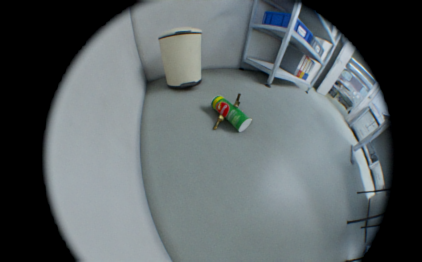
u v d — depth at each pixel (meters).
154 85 0.549
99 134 0.114
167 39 0.216
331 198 0.282
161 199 0.253
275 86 0.699
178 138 0.348
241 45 0.560
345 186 0.315
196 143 0.345
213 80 0.591
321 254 0.155
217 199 0.271
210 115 0.412
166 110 0.414
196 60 0.387
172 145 0.334
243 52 0.625
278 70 0.610
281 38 0.437
